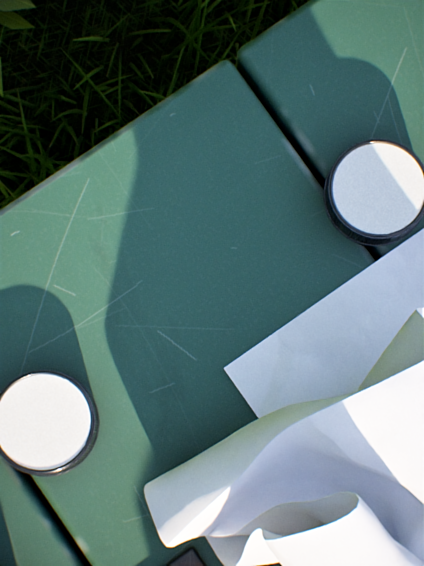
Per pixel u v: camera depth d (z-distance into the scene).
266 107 0.458
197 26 0.991
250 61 0.449
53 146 1.019
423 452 0.376
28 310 0.437
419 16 0.451
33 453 0.421
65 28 1.030
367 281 0.439
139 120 0.446
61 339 0.436
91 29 1.031
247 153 0.445
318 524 0.399
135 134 0.445
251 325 0.437
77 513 0.429
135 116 1.022
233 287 0.439
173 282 0.439
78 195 0.442
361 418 0.375
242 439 0.397
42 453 0.421
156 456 0.432
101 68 1.024
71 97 1.024
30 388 0.423
